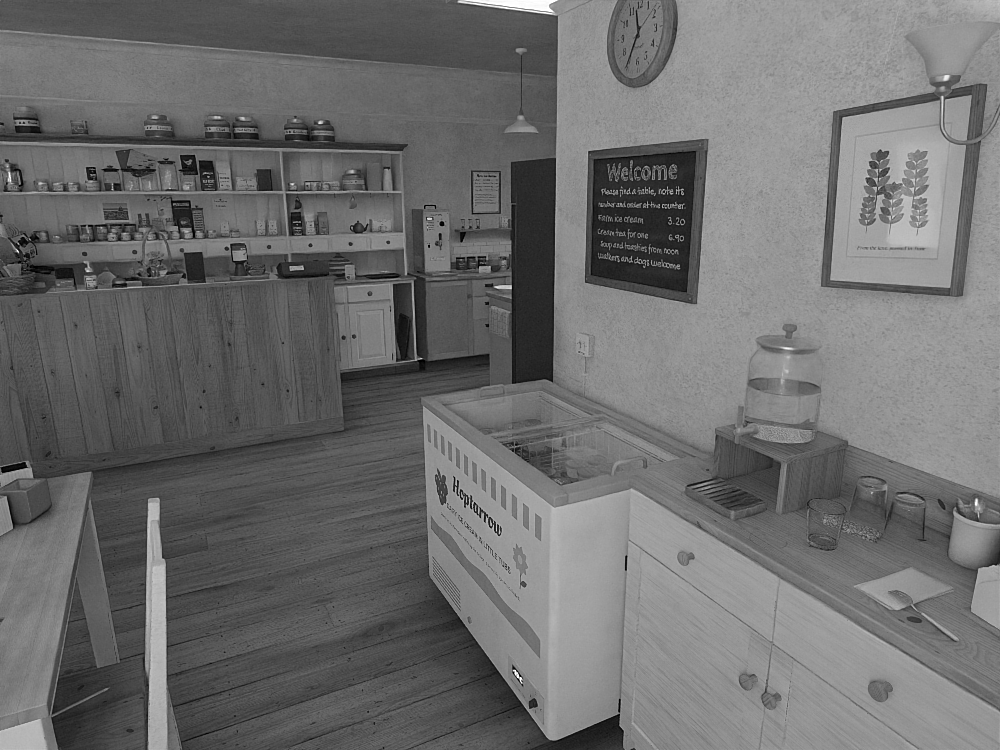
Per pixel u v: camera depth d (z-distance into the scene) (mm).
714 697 1617
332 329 4613
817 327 1745
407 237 6560
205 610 2732
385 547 3212
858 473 1667
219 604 2771
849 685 1256
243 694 2270
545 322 3227
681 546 1646
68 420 4011
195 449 4368
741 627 1495
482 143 6691
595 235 2563
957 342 1438
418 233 6375
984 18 1318
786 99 1745
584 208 2626
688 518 1611
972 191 1356
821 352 1743
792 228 1777
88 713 1583
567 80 2623
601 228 2523
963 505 1352
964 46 1230
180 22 4593
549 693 1953
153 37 5022
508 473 2014
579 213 2661
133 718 1567
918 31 1251
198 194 5631
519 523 1987
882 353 1593
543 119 6934
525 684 2085
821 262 1711
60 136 4876
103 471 4118
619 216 2416
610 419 2406
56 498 2039
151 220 5499
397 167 6165
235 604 2770
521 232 3331
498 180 6851
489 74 6510
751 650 1475
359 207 6263
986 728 1040
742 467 1801
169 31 4842
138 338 4082
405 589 2868
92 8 4238
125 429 4164
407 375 6265
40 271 4422
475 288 6404
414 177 6456
